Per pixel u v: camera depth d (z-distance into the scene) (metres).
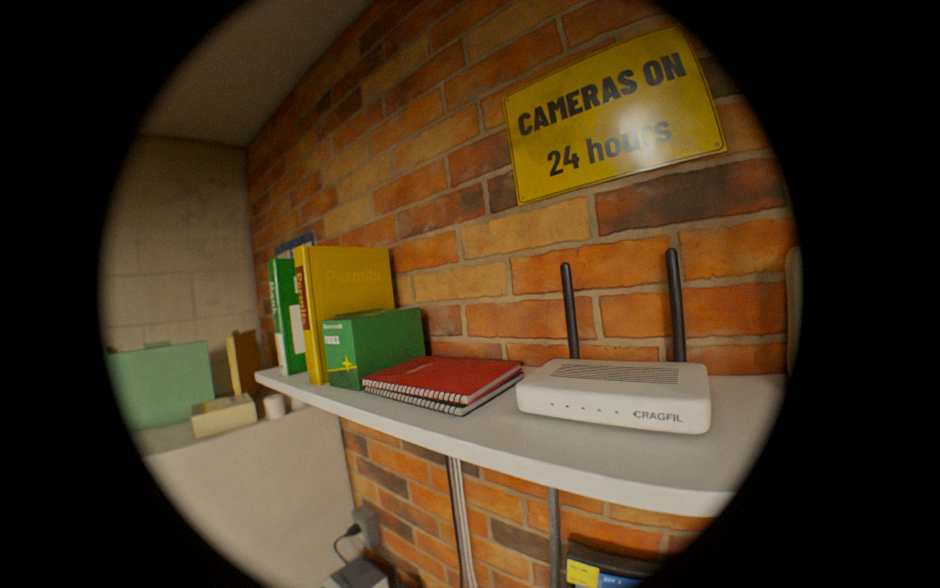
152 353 0.779
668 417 0.243
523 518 0.557
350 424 0.935
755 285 0.322
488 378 0.408
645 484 0.192
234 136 1.282
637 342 0.418
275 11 0.693
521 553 0.564
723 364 0.350
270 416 0.812
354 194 0.827
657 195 0.388
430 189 0.648
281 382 0.598
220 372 1.255
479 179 0.568
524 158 0.504
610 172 0.421
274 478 0.790
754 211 0.316
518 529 0.566
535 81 0.478
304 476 0.856
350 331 0.494
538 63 0.474
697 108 0.341
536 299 0.513
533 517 0.543
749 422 0.228
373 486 0.887
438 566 0.731
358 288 0.631
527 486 0.548
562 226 0.476
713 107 0.328
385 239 0.755
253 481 0.746
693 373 0.290
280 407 0.826
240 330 1.339
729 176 0.331
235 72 0.894
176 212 1.167
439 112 0.616
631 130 0.397
